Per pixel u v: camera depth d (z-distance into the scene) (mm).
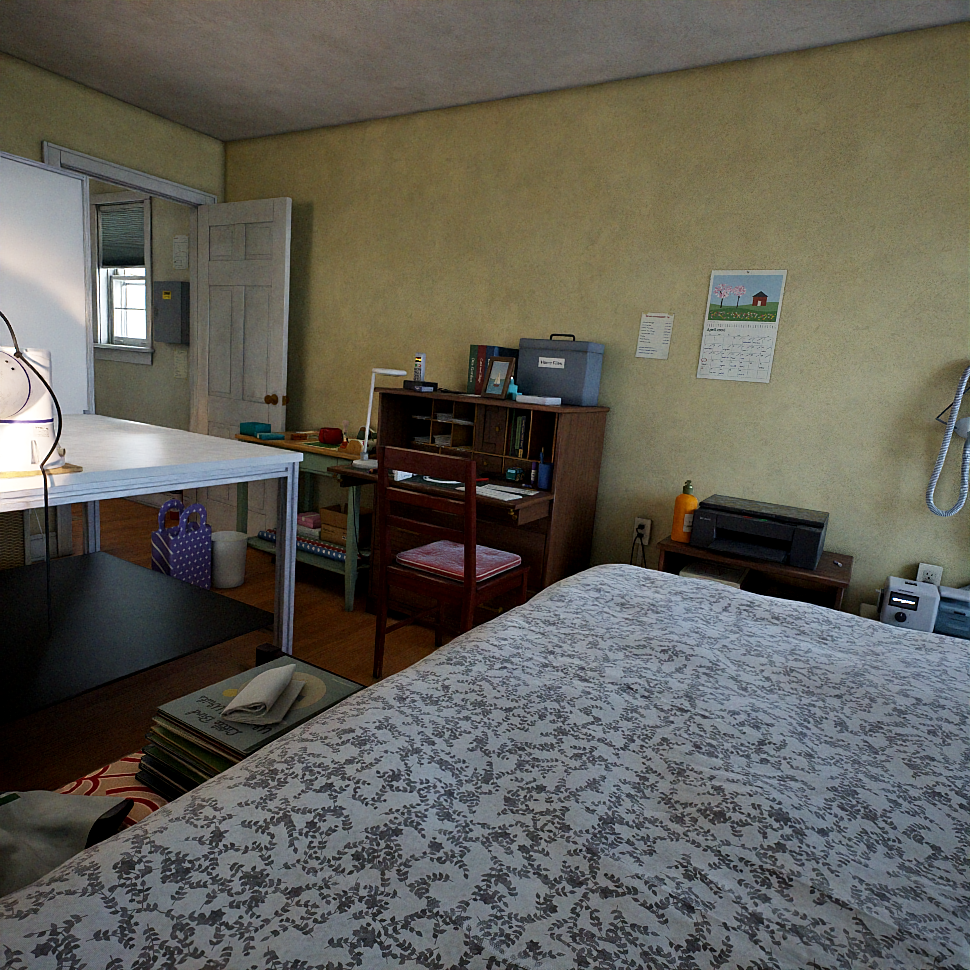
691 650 973
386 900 487
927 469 2345
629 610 1147
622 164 2791
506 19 2363
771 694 878
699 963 457
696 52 2486
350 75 2934
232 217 3787
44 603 2362
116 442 2170
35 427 1570
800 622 1144
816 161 2423
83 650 2032
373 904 483
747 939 480
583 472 2779
